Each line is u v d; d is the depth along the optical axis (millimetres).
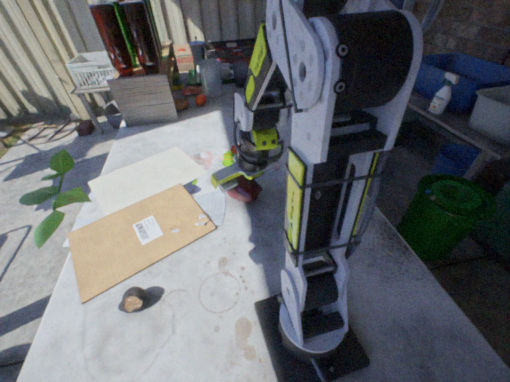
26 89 2634
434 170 1703
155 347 398
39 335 418
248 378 363
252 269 494
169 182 705
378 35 133
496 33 1569
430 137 2168
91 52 2547
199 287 470
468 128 1370
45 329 425
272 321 405
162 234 563
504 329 1074
